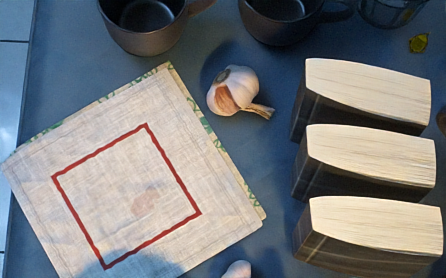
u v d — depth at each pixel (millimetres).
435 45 978
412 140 765
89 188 924
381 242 739
